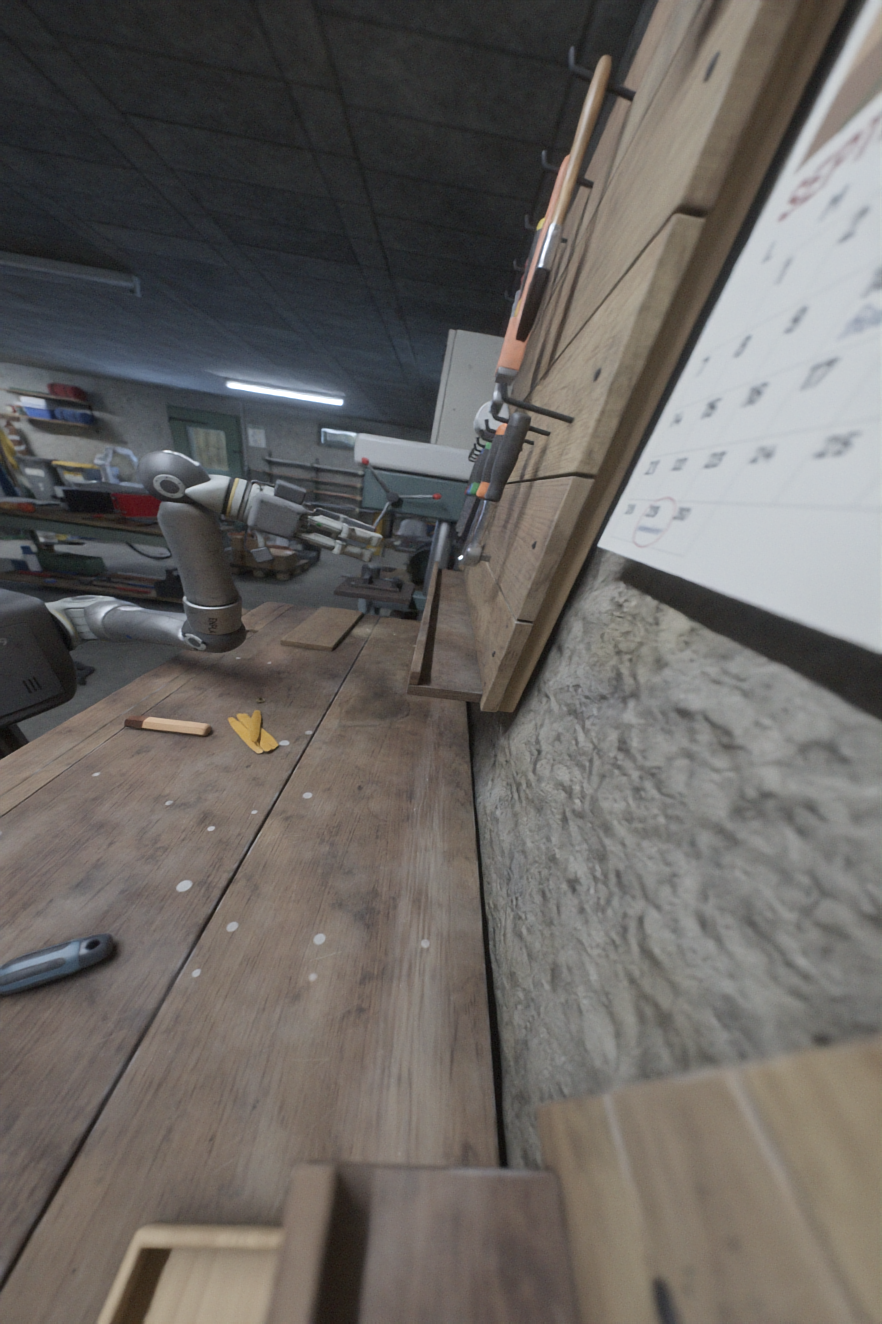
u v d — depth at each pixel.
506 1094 0.297
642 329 0.241
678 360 0.281
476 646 0.593
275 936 0.371
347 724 0.704
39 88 0.947
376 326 2.100
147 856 0.426
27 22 0.797
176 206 1.325
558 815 0.328
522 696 0.485
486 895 0.449
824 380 0.135
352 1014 0.325
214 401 5.422
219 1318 0.200
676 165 0.222
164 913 0.376
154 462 0.424
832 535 0.119
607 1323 0.104
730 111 0.190
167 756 0.569
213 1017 0.311
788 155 0.210
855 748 0.124
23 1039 0.286
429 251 1.365
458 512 1.243
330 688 0.813
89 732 0.592
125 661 2.213
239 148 1.038
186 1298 0.204
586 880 0.268
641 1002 0.194
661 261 0.223
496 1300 0.113
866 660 0.125
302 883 0.422
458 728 0.742
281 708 0.722
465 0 0.655
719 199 0.218
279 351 2.826
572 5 0.641
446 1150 0.265
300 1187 0.114
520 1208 0.128
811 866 0.131
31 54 0.864
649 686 0.234
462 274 1.477
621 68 0.706
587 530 0.335
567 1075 0.236
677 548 0.195
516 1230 0.124
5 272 1.926
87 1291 0.205
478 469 0.636
